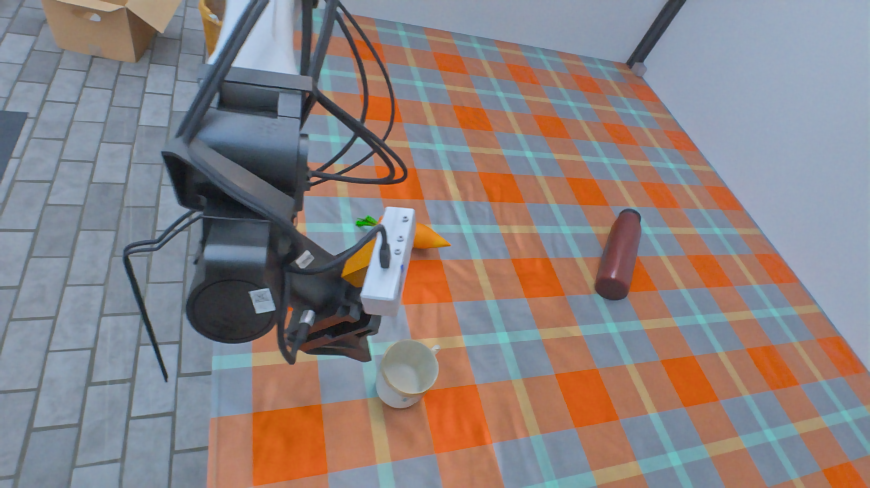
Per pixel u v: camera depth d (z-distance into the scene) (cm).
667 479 59.6
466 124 94.0
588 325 71.4
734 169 109.1
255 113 32.5
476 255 73.3
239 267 28.6
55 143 163.3
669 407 66.6
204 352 135.7
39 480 107.1
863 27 85.5
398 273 34.7
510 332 66.3
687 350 74.4
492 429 56.8
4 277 131.6
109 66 193.7
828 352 84.6
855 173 86.9
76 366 123.6
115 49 193.1
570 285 75.4
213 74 29.9
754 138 104.7
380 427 53.0
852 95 87.2
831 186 90.5
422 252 70.4
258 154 31.9
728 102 110.4
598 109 114.6
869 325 84.8
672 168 108.0
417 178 80.0
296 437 49.7
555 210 85.9
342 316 38.0
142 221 155.2
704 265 89.2
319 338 40.8
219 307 29.6
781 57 99.1
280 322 33.6
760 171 103.4
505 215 81.0
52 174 155.6
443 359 60.6
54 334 126.6
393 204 74.6
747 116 106.1
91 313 132.8
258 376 52.4
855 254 86.9
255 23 30.5
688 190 104.2
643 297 78.8
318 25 100.1
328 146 78.3
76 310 132.0
